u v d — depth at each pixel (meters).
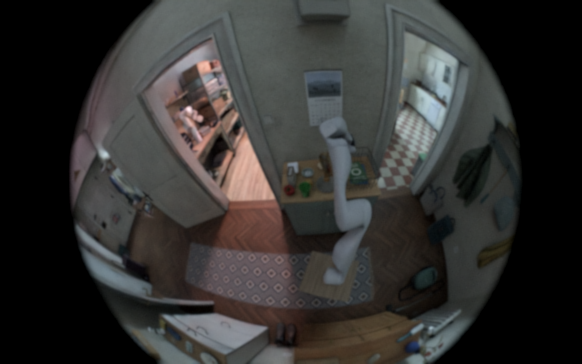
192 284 1.418
